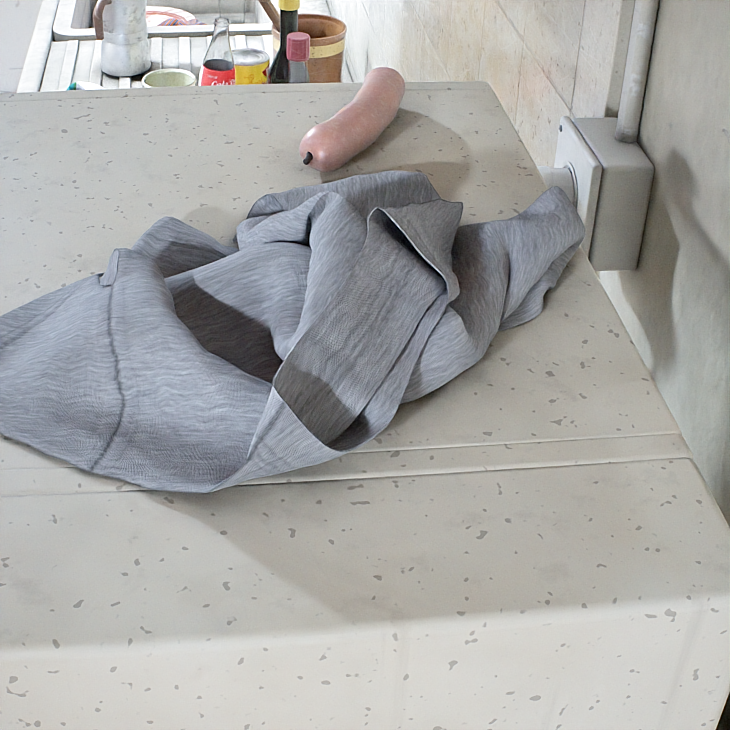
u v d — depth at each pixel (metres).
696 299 0.744
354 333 0.458
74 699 0.382
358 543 0.413
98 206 0.598
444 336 0.473
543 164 1.026
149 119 0.684
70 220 0.586
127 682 0.380
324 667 0.388
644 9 0.769
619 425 0.473
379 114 0.655
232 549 0.408
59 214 0.590
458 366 0.479
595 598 0.396
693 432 0.758
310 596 0.392
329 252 0.475
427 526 0.422
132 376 0.460
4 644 0.368
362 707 0.403
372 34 1.934
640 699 0.423
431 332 0.473
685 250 0.758
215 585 0.394
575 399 0.485
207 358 0.452
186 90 0.720
